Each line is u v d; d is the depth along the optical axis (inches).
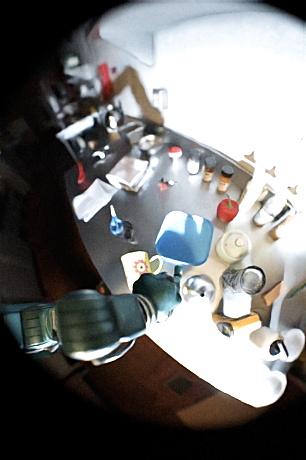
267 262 16.73
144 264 13.24
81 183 21.84
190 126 22.28
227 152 20.92
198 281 14.00
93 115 48.69
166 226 18.56
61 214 53.68
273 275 15.72
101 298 3.66
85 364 19.91
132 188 20.09
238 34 5.87
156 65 14.80
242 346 10.53
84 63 26.46
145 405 14.90
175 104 20.29
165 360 27.98
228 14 4.30
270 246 18.01
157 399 17.31
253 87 10.33
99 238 16.69
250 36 5.51
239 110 14.04
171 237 17.84
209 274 15.75
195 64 11.74
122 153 26.91
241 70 9.41
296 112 9.12
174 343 10.71
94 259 14.99
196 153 20.45
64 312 2.35
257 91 10.43
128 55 15.00
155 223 18.78
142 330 4.30
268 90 9.48
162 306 6.59
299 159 12.55
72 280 38.30
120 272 14.74
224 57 9.03
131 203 20.16
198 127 21.23
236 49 7.49
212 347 10.60
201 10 4.16
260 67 7.88
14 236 26.39
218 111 16.28
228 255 14.49
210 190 22.47
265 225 19.81
